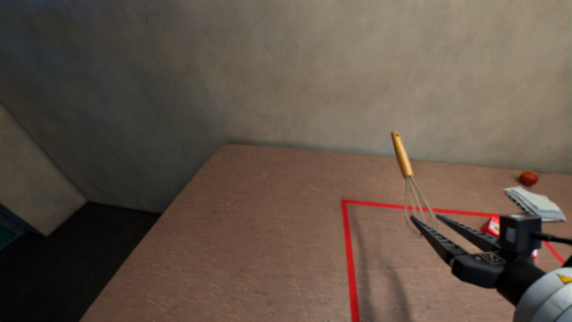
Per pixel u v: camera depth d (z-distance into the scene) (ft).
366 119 2.675
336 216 1.947
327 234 1.776
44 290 3.403
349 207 2.043
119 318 1.178
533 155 2.589
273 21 2.090
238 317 1.234
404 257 1.574
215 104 2.852
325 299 1.330
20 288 3.384
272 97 2.667
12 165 3.700
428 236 0.997
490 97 2.218
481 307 1.221
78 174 4.673
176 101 2.905
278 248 1.662
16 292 3.317
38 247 4.172
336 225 1.857
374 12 1.904
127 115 3.203
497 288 0.659
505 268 0.651
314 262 1.559
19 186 3.841
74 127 3.583
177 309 1.255
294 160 2.758
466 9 1.738
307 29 2.097
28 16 2.289
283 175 2.483
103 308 1.217
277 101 2.694
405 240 1.707
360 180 2.402
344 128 2.811
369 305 1.289
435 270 1.469
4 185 3.581
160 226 1.824
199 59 2.460
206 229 1.811
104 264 3.980
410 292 1.346
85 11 2.197
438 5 1.767
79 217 5.019
